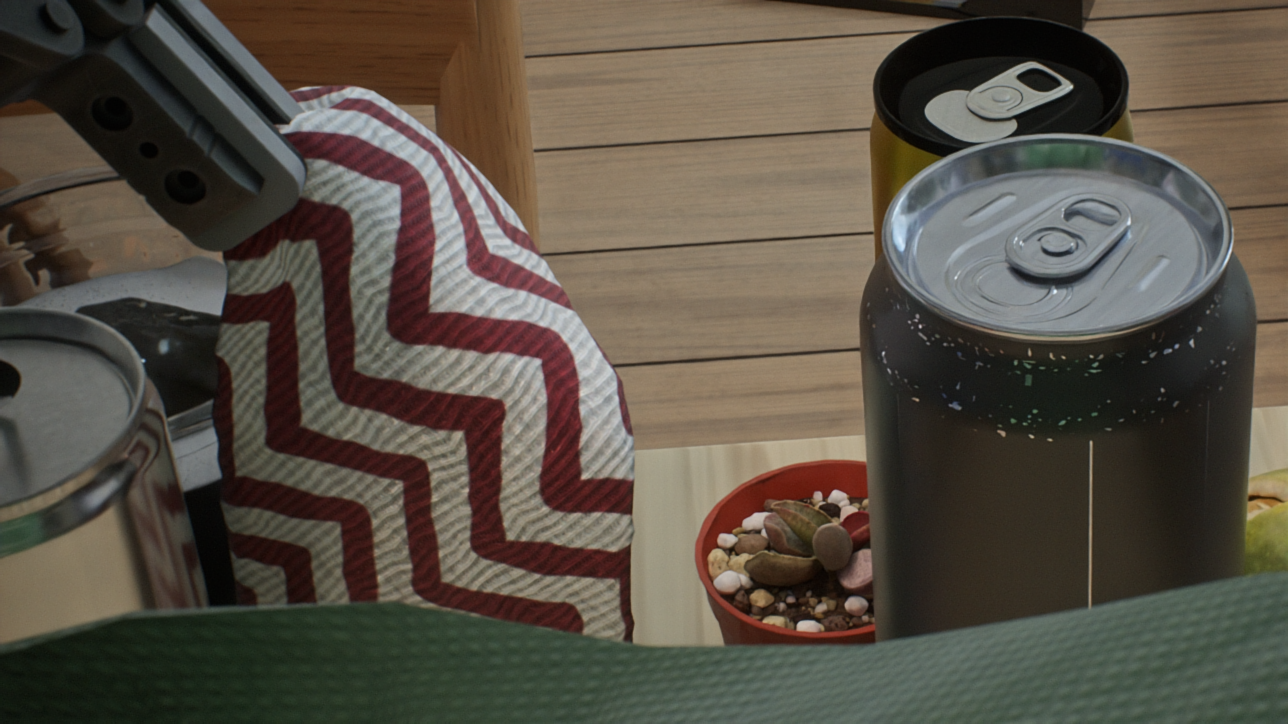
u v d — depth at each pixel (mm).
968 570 485
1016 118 577
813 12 2322
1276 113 2175
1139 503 473
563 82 2254
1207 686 130
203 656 170
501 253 494
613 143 2182
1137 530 476
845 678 156
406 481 497
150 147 450
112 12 434
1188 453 472
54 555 458
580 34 2311
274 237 471
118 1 437
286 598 528
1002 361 462
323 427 495
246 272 473
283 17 918
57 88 440
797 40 2289
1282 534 586
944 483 476
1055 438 462
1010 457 466
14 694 168
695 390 1937
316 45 923
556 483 491
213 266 614
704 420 1911
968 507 476
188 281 615
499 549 501
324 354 485
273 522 514
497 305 486
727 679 164
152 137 446
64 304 611
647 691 165
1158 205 490
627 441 493
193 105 450
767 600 591
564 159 2168
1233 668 130
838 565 585
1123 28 2282
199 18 456
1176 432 468
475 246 488
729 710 158
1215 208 483
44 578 460
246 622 171
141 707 170
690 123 2199
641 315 2007
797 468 617
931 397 468
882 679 153
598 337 1989
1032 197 493
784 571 585
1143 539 478
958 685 145
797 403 1921
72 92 441
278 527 514
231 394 494
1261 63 2232
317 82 932
